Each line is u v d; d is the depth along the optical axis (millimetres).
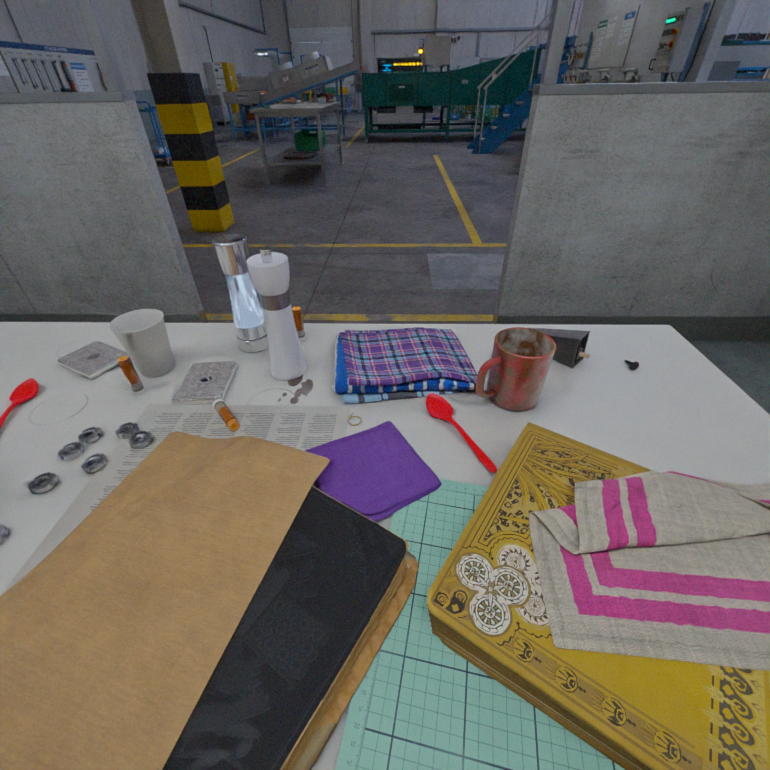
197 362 665
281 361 602
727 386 594
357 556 357
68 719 266
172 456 492
